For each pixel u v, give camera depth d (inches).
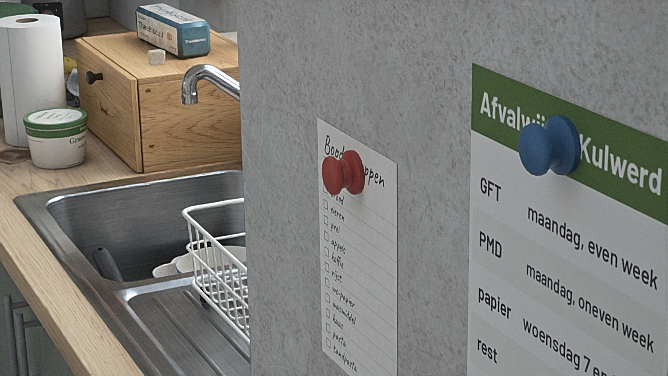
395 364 29.66
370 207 29.59
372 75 28.55
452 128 25.76
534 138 21.97
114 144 96.78
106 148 98.68
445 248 26.76
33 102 98.07
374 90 28.57
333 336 32.62
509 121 23.81
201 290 71.57
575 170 22.18
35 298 73.89
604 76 21.10
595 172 21.68
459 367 27.00
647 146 20.35
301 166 32.87
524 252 24.03
